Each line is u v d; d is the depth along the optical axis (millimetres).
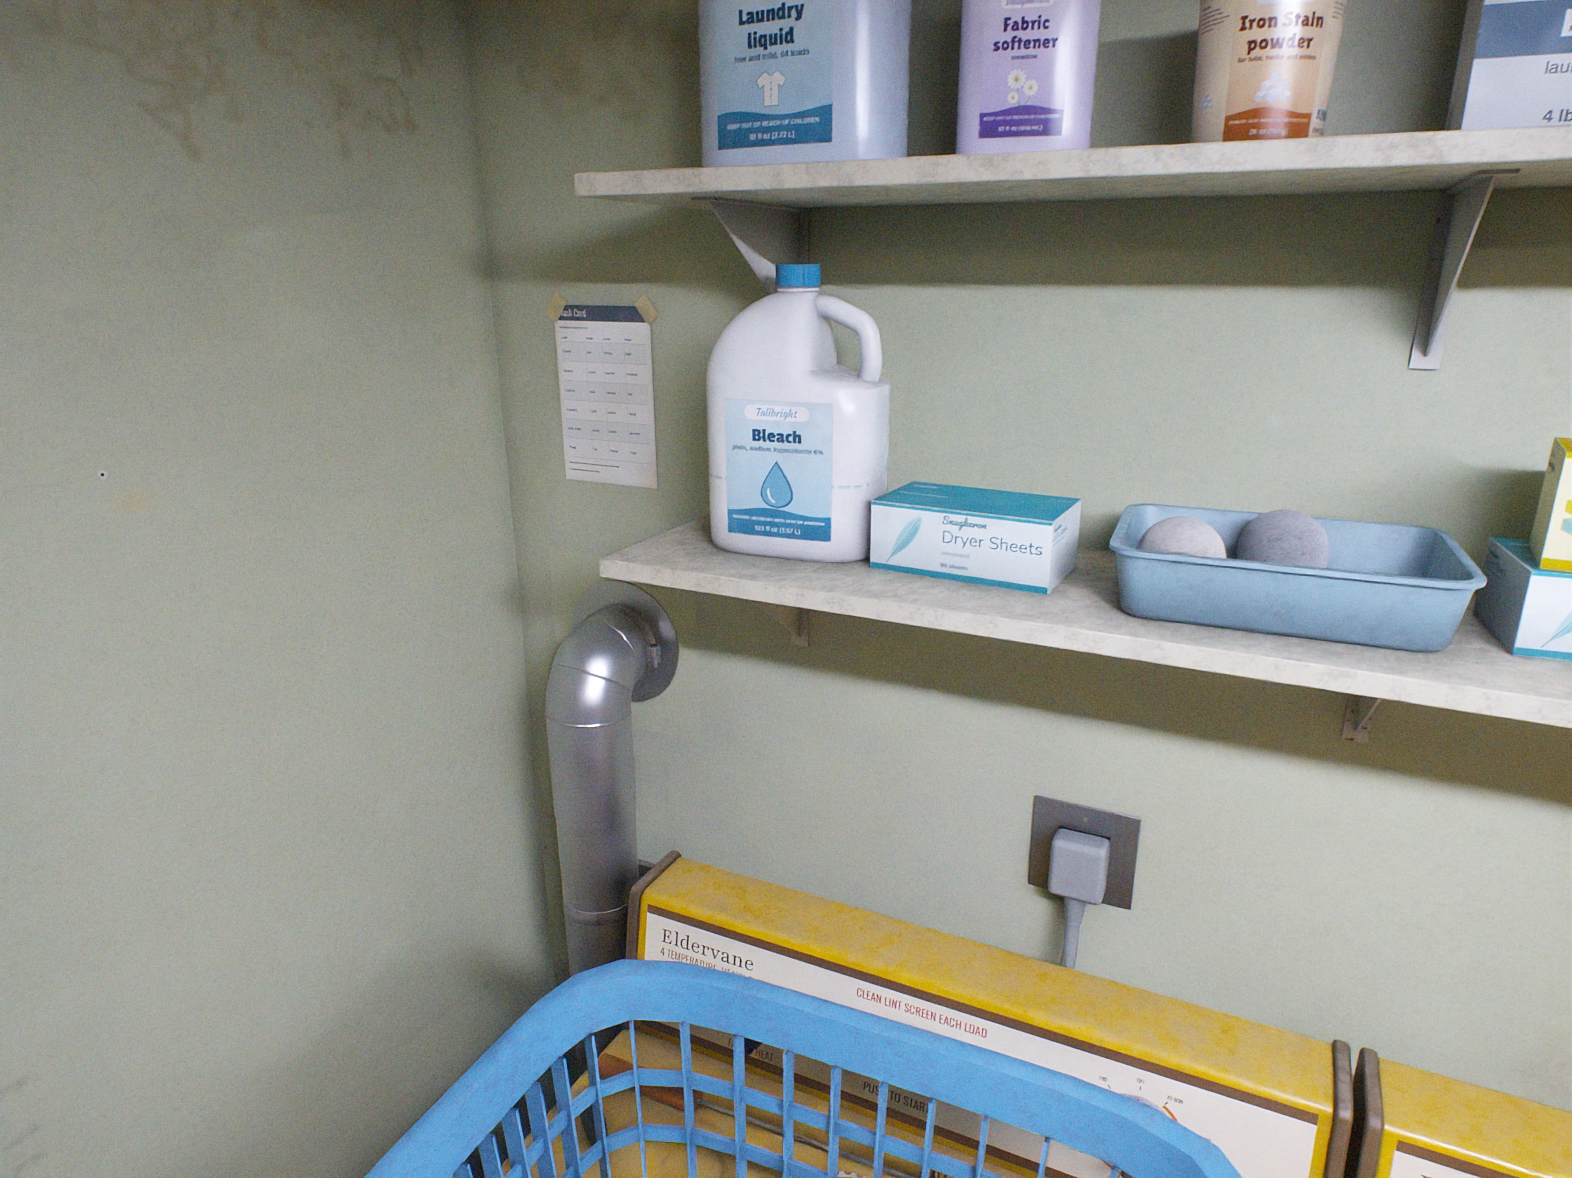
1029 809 1121
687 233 1107
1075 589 876
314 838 1114
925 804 1179
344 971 1179
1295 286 868
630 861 1300
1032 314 970
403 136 1099
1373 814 962
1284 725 975
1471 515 858
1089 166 685
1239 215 871
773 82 843
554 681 1219
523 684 1404
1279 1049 905
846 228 1027
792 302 916
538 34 1119
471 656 1303
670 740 1324
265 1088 1099
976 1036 974
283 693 1054
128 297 862
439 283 1172
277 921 1084
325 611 1088
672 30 1049
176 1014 991
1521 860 916
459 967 1361
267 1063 1097
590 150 1131
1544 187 770
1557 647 715
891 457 1076
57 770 860
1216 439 930
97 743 888
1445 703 681
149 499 901
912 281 1013
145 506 898
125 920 932
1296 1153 858
